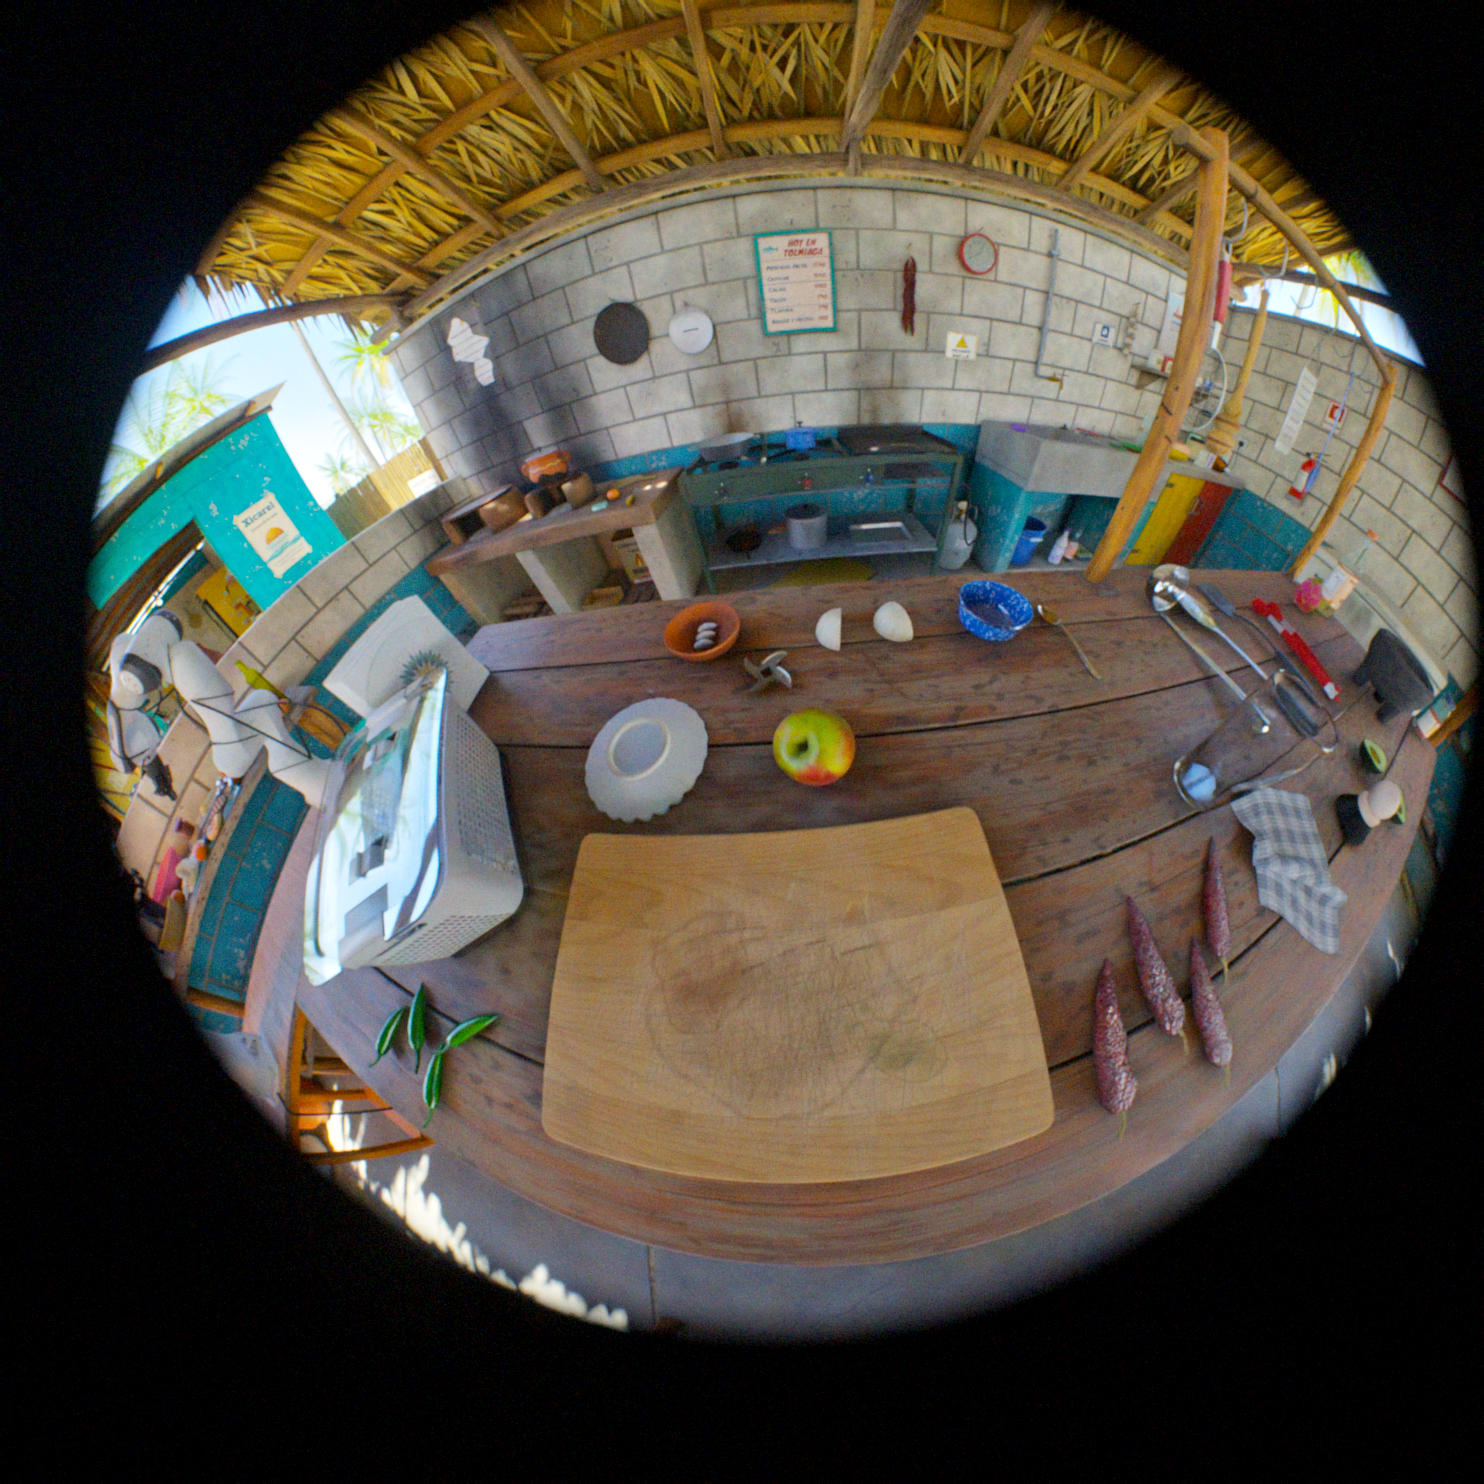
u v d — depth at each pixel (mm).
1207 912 122
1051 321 1156
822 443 1743
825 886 207
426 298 935
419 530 1440
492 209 694
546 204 816
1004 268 1007
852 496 2052
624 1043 133
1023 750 278
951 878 197
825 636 403
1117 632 367
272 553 1004
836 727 257
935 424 1691
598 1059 122
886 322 1300
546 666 443
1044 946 161
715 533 2237
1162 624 364
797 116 592
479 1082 96
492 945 184
